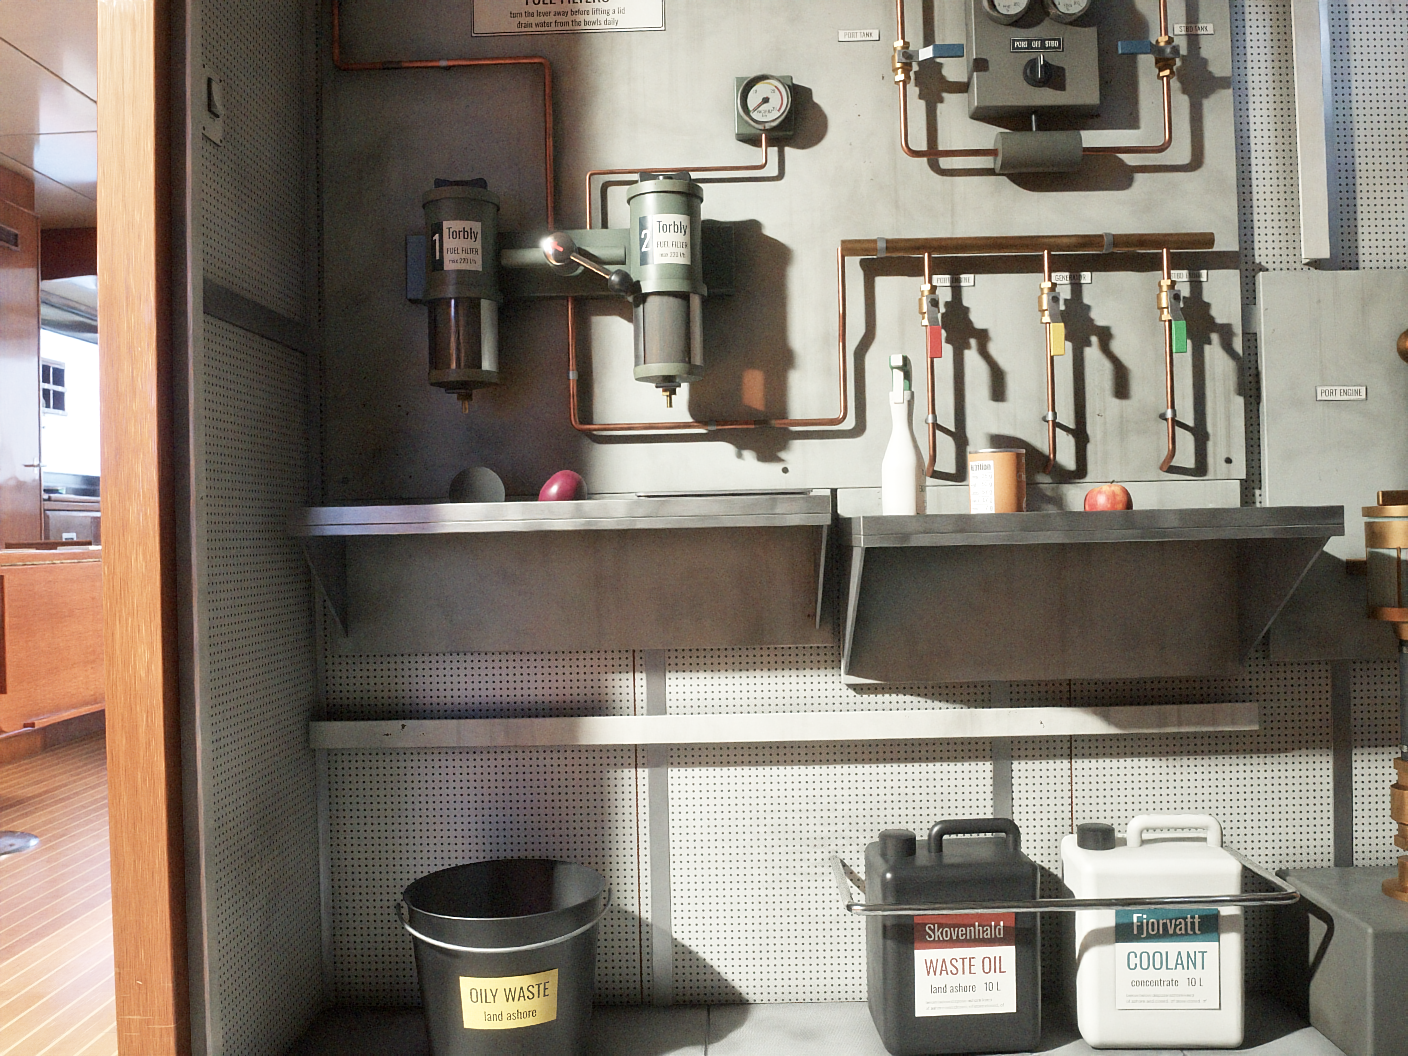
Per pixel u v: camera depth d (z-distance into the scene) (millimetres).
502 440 1821
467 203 1682
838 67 1814
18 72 3199
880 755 1829
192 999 1377
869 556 1809
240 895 1536
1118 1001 1616
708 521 1596
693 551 1815
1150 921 1613
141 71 1336
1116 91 1805
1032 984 1622
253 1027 1562
